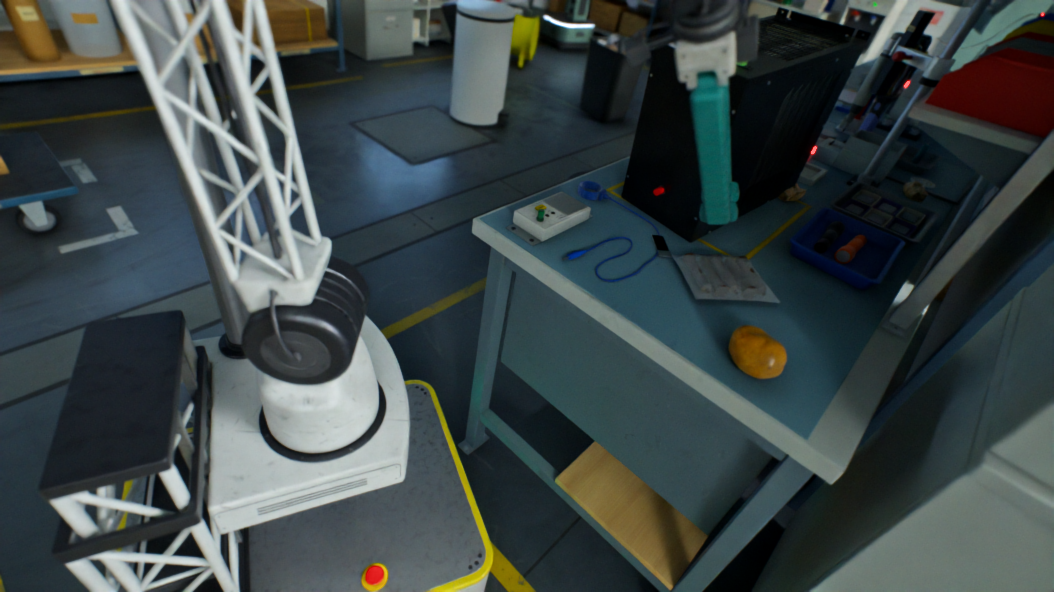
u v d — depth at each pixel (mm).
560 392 1189
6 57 2701
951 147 841
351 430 821
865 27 4120
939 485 641
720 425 899
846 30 1058
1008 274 1021
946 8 3953
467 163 2927
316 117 3134
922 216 1314
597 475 1280
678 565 1134
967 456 625
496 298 1140
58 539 643
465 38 3020
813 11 4164
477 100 3221
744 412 769
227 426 840
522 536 1336
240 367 934
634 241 1064
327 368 717
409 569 978
